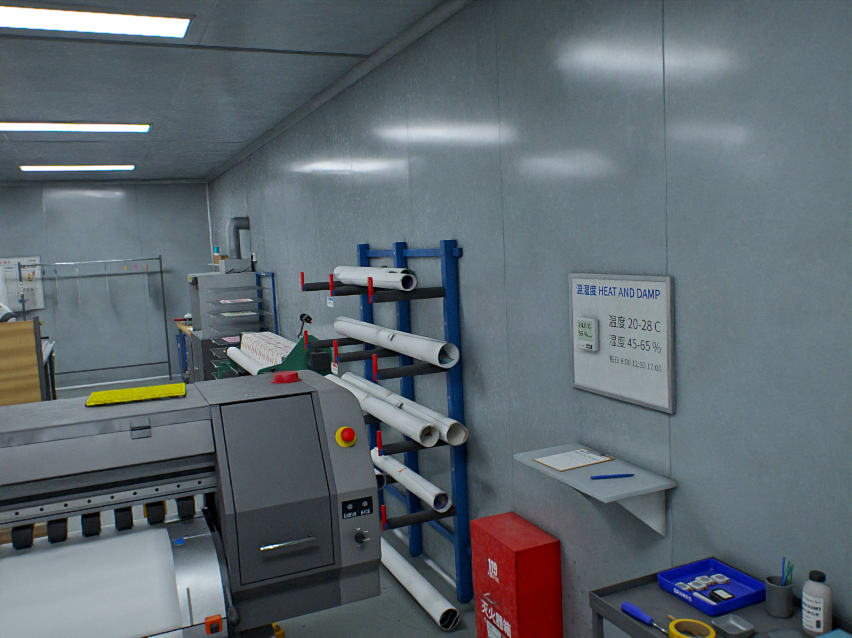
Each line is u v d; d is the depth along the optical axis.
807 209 1.760
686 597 1.885
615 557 2.571
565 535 2.851
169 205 10.639
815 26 1.699
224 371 7.736
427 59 3.612
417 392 4.105
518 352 3.057
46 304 10.096
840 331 1.708
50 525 2.029
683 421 2.205
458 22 3.285
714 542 2.132
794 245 1.801
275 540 1.953
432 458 3.991
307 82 4.774
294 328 6.647
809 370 1.793
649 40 2.197
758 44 1.846
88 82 4.470
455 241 3.492
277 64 4.267
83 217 10.200
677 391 2.218
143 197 10.491
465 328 3.488
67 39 3.568
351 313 5.076
